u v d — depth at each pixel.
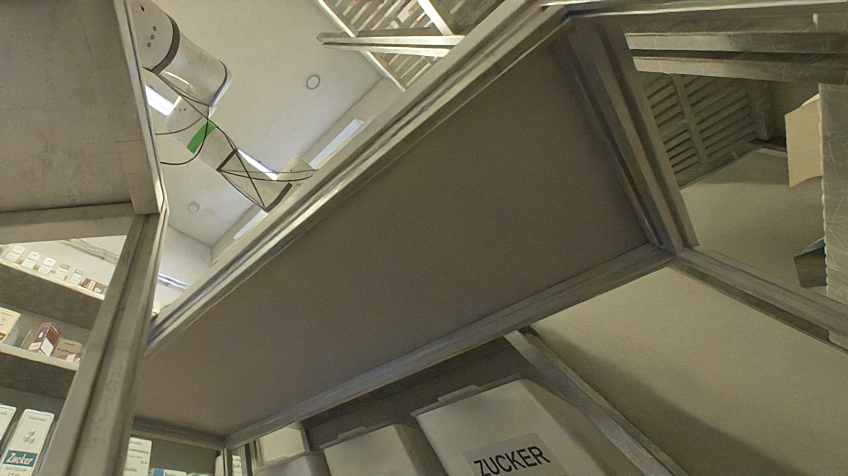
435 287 0.583
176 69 0.572
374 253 0.518
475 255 0.530
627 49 0.298
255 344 0.689
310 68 2.580
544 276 0.574
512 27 0.306
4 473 1.073
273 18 2.347
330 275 0.549
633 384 0.839
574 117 0.378
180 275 3.025
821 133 0.313
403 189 0.437
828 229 0.399
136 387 0.196
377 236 0.493
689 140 0.801
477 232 0.496
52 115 0.308
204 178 3.213
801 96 0.683
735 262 0.448
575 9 0.271
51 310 1.848
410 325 0.664
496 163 0.416
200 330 0.645
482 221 0.481
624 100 0.339
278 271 0.537
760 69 0.300
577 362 0.940
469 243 0.511
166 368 0.744
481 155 0.407
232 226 3.641
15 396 1.500
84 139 0.325
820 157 0.420
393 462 0.812
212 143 0.779
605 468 0.555
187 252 3.415
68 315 1.886
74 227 0.350
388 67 1.058
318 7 2.299
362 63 2.571
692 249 0.486
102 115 0.310
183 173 3.166
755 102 0.731
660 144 0.366
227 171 0.803
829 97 0.283
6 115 0.306
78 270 1.961
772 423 0.671
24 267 1.643
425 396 1.215
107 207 0.368
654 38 0.344
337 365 0.768
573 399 0.618
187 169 3.138
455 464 0.713
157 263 0.297
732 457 0.686
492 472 0.660
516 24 0.304
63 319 1.910
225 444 1.052
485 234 0.499
